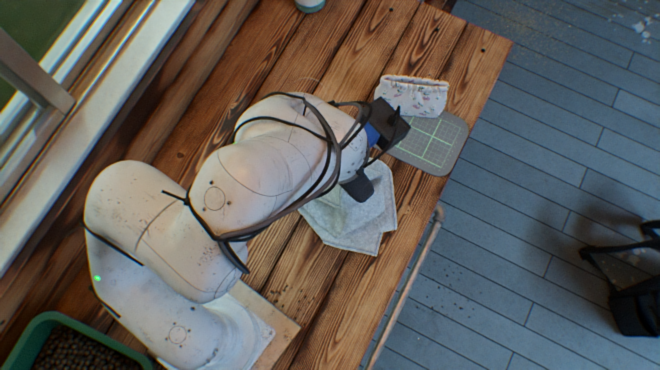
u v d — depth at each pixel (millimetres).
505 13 2119
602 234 1855
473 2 2133
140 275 657
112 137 875
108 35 904
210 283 487
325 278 954
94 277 622
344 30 1105
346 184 773
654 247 1461
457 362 1728
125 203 499
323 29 1105
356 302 942
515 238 1850
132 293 649
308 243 973
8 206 826
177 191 521
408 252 968
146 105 925
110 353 849
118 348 812
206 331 651
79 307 937
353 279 954
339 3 1124
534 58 2059
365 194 784
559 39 2085
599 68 2048
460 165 1929
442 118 1044
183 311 651
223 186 454
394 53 1090
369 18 1114
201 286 486
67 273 925
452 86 1068
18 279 816
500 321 1767
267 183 464
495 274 1813
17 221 819
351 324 930
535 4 2132
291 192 504
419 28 1107
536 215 1875
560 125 1977
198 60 1008
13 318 844
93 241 558
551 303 1785
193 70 1008
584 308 1781
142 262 510
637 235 1855
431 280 1806
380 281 953
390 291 948
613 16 2117
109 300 650
